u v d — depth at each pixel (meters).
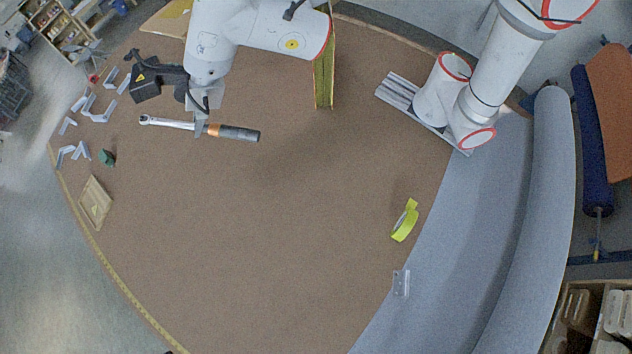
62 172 0.780
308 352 0.525
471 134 0.472
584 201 0.749
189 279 0.607
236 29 0.249
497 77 0.317
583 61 1.071
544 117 0.521
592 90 0.808
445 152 0.700
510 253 0.546
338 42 0.891
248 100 0.806
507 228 0.591
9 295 1.273
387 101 0.765
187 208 0.684
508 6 0.196
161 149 0.765
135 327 1.290
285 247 0.632
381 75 0.817
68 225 1.611
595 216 0.712
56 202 1.715
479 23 1.643
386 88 0.779
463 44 2.013
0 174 2.033
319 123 0.756
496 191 0.641
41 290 1.341
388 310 0.553
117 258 0.630
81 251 1.513
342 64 0.843
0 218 1.696
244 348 0.533
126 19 2.959
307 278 0.601
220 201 0.686
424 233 0.619
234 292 0.593
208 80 0.328
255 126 0.766
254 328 0.555
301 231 0.645
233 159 0.730
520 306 0.334
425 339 0.510
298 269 0.610
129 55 1.015
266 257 0.625
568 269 0.926
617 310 0.347
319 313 0.565
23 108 2.628
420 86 0.795
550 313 0.285
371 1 2.246
